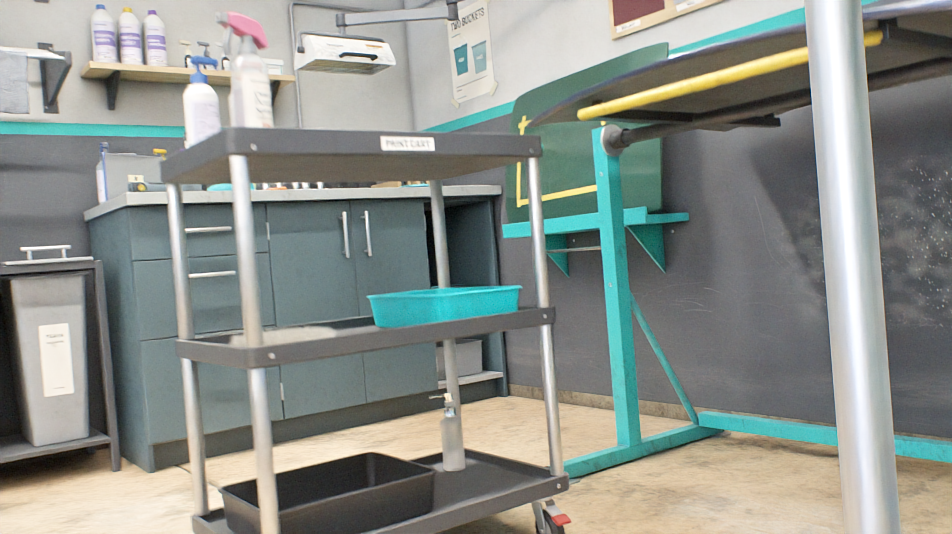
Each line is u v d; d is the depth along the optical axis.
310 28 3.662
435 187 1.944
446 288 1.900
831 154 0.390
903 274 2.131
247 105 1.363
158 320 2.636
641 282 2.863
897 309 2.150
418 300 1.633
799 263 2.368
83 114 3.095
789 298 2.402
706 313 2.648
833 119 0.389
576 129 2.869
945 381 2.067
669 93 1.477
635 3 2.770
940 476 1.932
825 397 2.335
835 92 0.387
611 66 2.791
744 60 1.674
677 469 2.173
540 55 3.197
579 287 3.118
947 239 2.037
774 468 2.109
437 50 3.760
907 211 2.110
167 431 2.640
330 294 2.998
